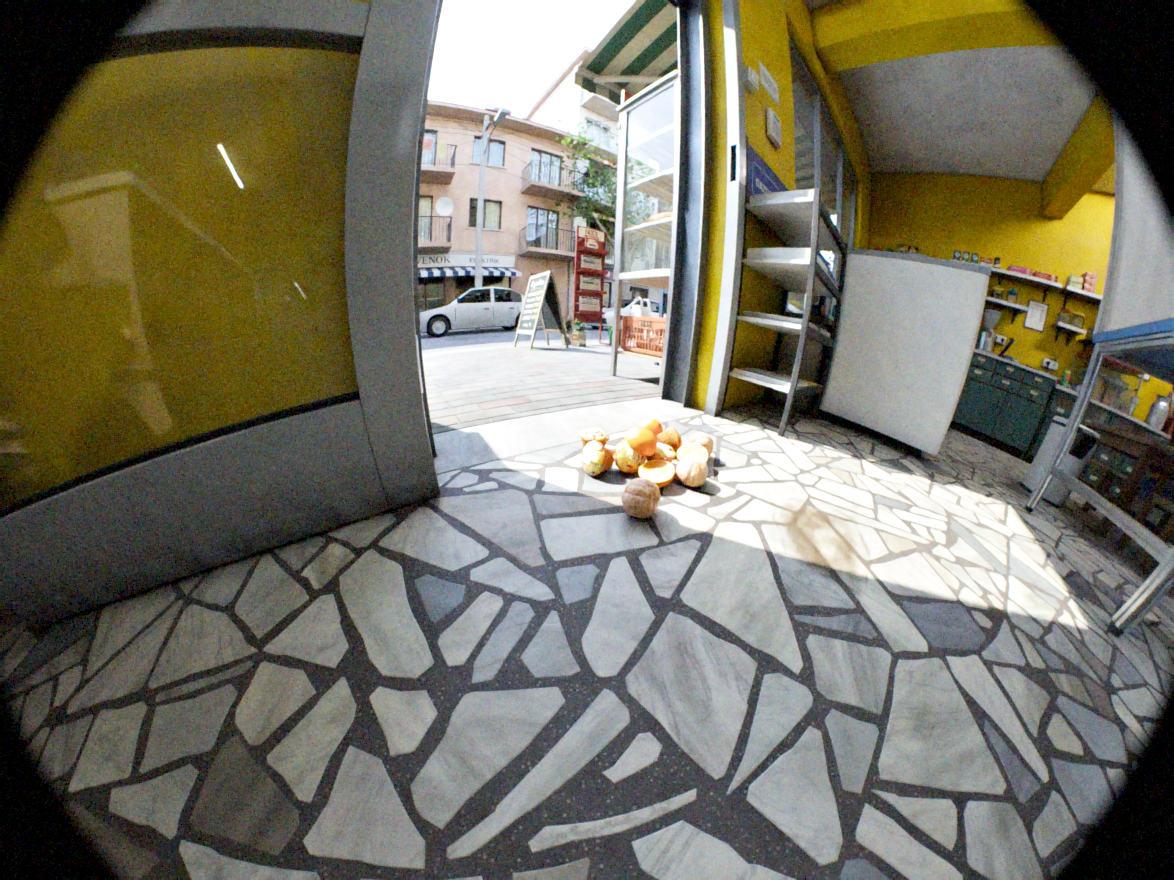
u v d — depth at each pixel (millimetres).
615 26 658
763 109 584
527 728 187
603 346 3479
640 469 578
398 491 440
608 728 190
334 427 336
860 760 116
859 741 132
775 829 92
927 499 512
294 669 174
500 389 1253
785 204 616
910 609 246
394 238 289
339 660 203
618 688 227
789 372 1275
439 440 732
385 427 391
